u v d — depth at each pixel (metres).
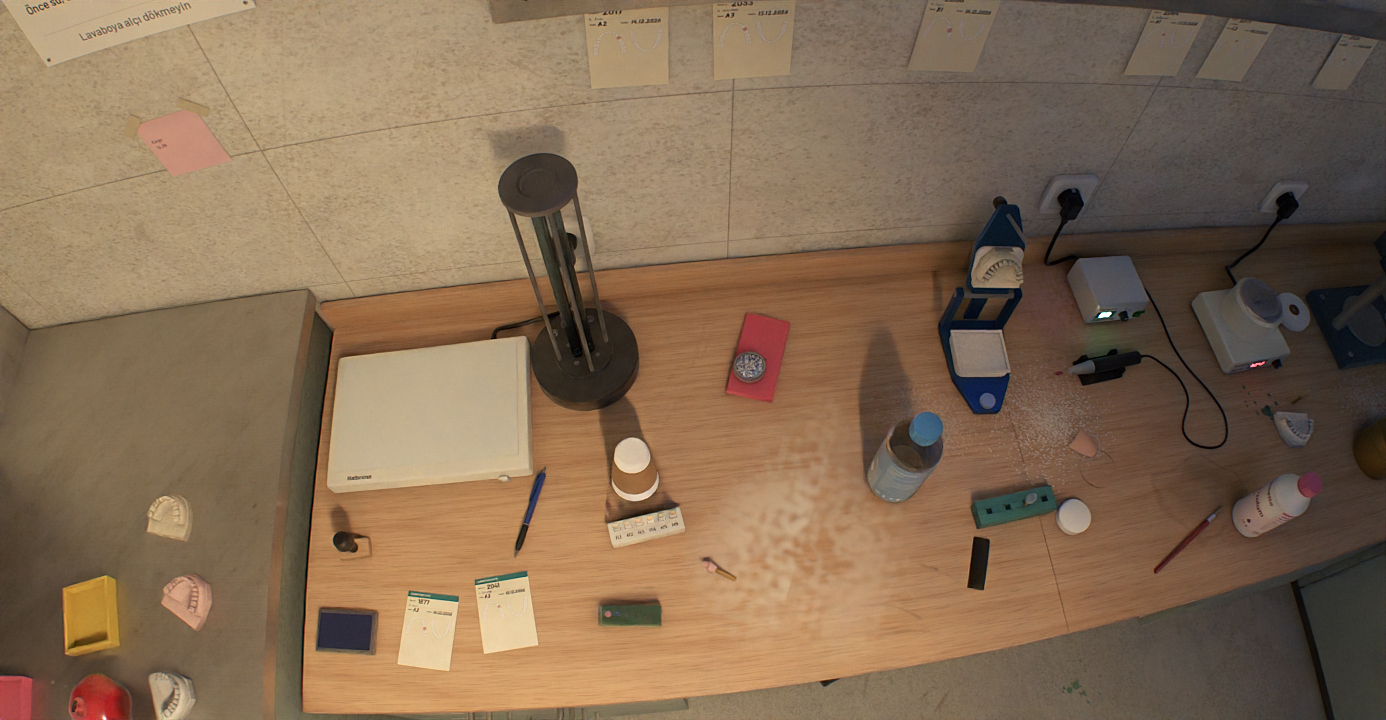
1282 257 1.282
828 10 0.793
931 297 1.220
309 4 0.688
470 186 0.973
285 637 0.919
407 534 1.018
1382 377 1.146
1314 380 1.144
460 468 1.032
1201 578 0.979
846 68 0.871
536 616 0.967
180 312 1.085
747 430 1.103
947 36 0.831
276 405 1.005
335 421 1.064
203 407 1.001
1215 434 1.095
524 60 0.806
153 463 0.954
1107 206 1.162
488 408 1.076
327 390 1.130
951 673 1.658
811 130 0.959
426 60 0.783
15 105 0.684
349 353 1.163
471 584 0.986
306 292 1.103
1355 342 1.152
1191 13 0.794
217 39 0.696
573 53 0.808
